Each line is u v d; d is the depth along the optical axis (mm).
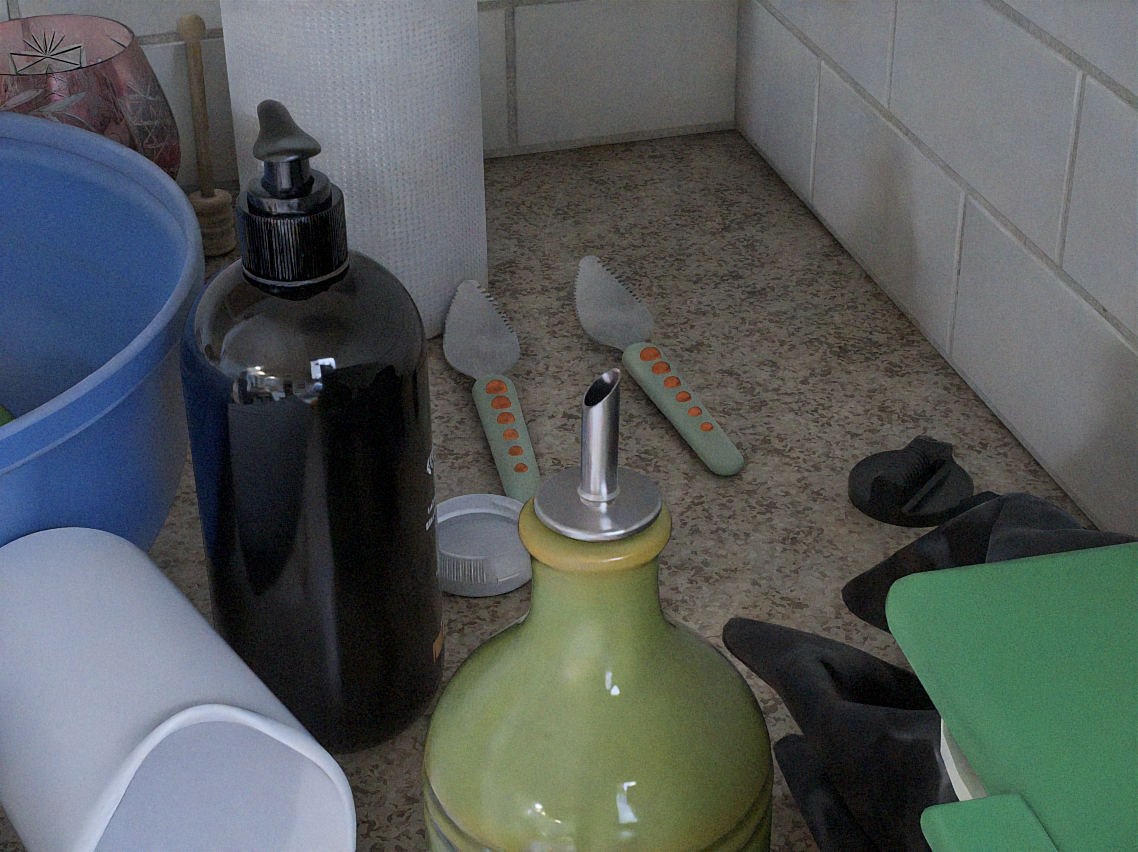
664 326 833
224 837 501
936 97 772
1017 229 724
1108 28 637
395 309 542
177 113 932
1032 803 280
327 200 530
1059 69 673
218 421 537
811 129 908
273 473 538
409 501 561
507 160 986
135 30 908
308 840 478
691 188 954
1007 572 327
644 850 412
